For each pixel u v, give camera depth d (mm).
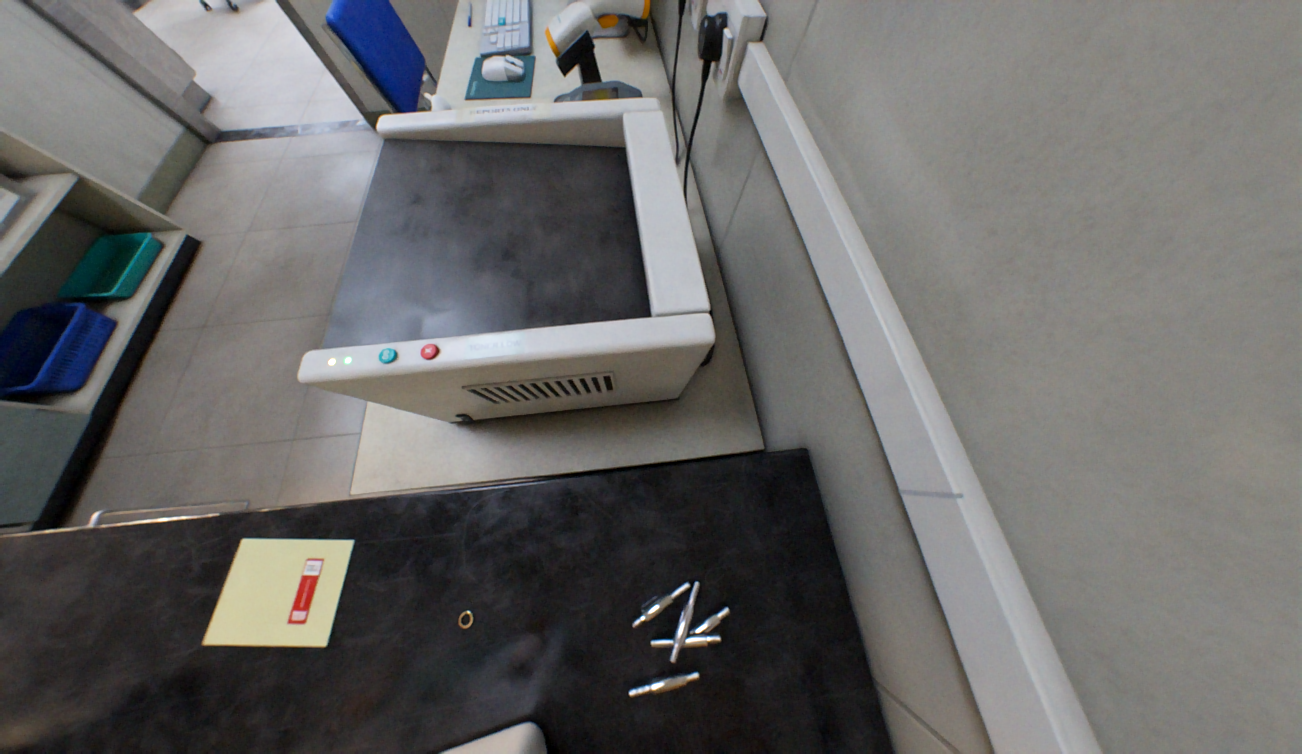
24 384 1085
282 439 1143
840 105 236
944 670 194
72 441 1032
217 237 1496
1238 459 91
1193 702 102
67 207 1223
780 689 253
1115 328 113
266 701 243
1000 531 157
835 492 292
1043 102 126
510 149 365
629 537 294
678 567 285
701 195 608
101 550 280
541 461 422
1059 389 131
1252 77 83
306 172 1670
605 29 822
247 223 1531
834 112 243
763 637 266
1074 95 117
